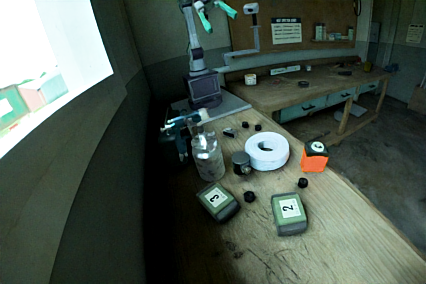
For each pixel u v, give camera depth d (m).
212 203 0.408
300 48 1.446
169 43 1.156
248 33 1.248
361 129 1.765
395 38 1.766
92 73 0.404
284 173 0.509
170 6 0.994
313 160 0.450
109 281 0.149
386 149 1.351
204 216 0.441
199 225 0.419
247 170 0.446
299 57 1.538
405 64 1.776
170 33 1.114
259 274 0.281
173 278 0.302
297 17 1.248
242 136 0.728
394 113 1.850
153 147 0.698
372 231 0.262
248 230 0.380
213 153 0.479
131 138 0.493
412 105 1.759
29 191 0.092
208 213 0.447
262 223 0.387
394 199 0.889
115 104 0.407
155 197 0.471
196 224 0.423
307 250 0.294
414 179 0.920
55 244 0.100
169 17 1.041
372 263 0.206
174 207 0.483
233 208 0.396
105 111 0.331
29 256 0.069
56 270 0.089
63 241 0.116
